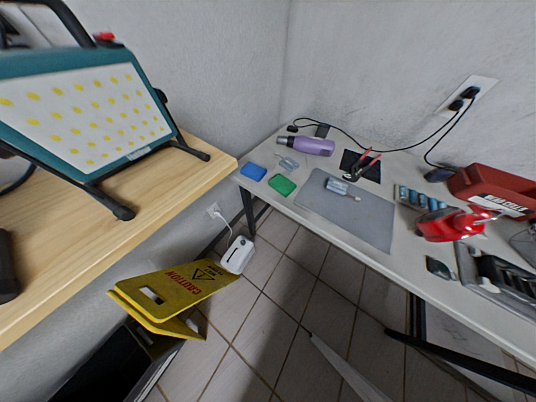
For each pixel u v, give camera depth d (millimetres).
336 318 842
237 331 776
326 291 921
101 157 183
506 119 439
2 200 213
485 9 351
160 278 508
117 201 227
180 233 657
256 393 656
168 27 300
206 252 975
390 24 442
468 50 399
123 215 196
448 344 750
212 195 717
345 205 424
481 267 329
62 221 201
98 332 545
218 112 505
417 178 531
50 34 205
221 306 835
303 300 883
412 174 543
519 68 376
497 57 383
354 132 708
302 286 928
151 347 544
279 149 577
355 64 545
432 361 764
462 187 466
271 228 1159
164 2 278
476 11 359
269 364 712
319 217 396
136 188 245
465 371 695
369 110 615
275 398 651
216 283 682
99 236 193
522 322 283
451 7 373
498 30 359
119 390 603
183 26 318
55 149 150
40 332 382
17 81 119
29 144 136
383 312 876
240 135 667
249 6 415
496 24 356
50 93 134
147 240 523
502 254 369
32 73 124
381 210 423
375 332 817
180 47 332
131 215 205
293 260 1023
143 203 228
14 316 141
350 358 746
